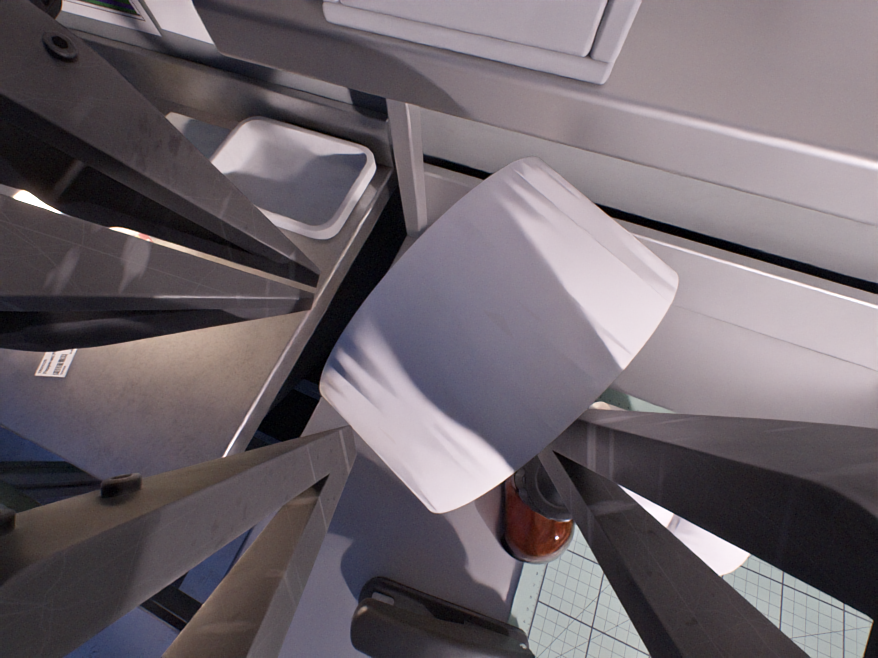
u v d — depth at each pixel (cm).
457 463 7.3
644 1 11.7
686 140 10.3
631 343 6.6
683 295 37.9
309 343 43.1
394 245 58.7
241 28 12.9
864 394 35.9
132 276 6.6
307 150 41.4
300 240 37.8
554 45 9.8
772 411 35.6
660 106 10.0
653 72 10.4
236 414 31.3
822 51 10.5
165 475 5.5
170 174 7.2
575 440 6.8
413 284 6.9
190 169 7.5
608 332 6.6
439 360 6.9
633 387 36.9
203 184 7.7
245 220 8.2
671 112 9.9
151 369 33.1
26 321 7.6
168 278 7.0
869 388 36.1
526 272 6.8
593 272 7.0
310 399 101.8
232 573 6.4
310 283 10.1
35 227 5.8
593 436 6.1
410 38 11.1
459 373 6.8
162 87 44.6
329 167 40.9
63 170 9.1
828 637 28.7
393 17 10.9
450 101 12.2
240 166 41.3
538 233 7.1
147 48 41.3
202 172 7.7
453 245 6.9
